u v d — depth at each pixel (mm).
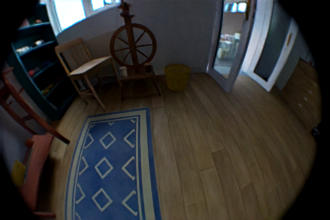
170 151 574
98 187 400
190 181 432
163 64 1221
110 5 622
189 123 713
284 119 576
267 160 384
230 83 859
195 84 1097
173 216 302
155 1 589
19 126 311
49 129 423
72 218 203
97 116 821
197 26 826
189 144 595
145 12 682
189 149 571
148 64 753
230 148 530
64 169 445
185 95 954
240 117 701
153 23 794
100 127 727
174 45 1024
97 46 820
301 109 444
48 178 348
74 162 496
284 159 317
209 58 1166
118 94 1054
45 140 432
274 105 757
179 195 384
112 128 716
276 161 345
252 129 596
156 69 1255
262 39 744
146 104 895
